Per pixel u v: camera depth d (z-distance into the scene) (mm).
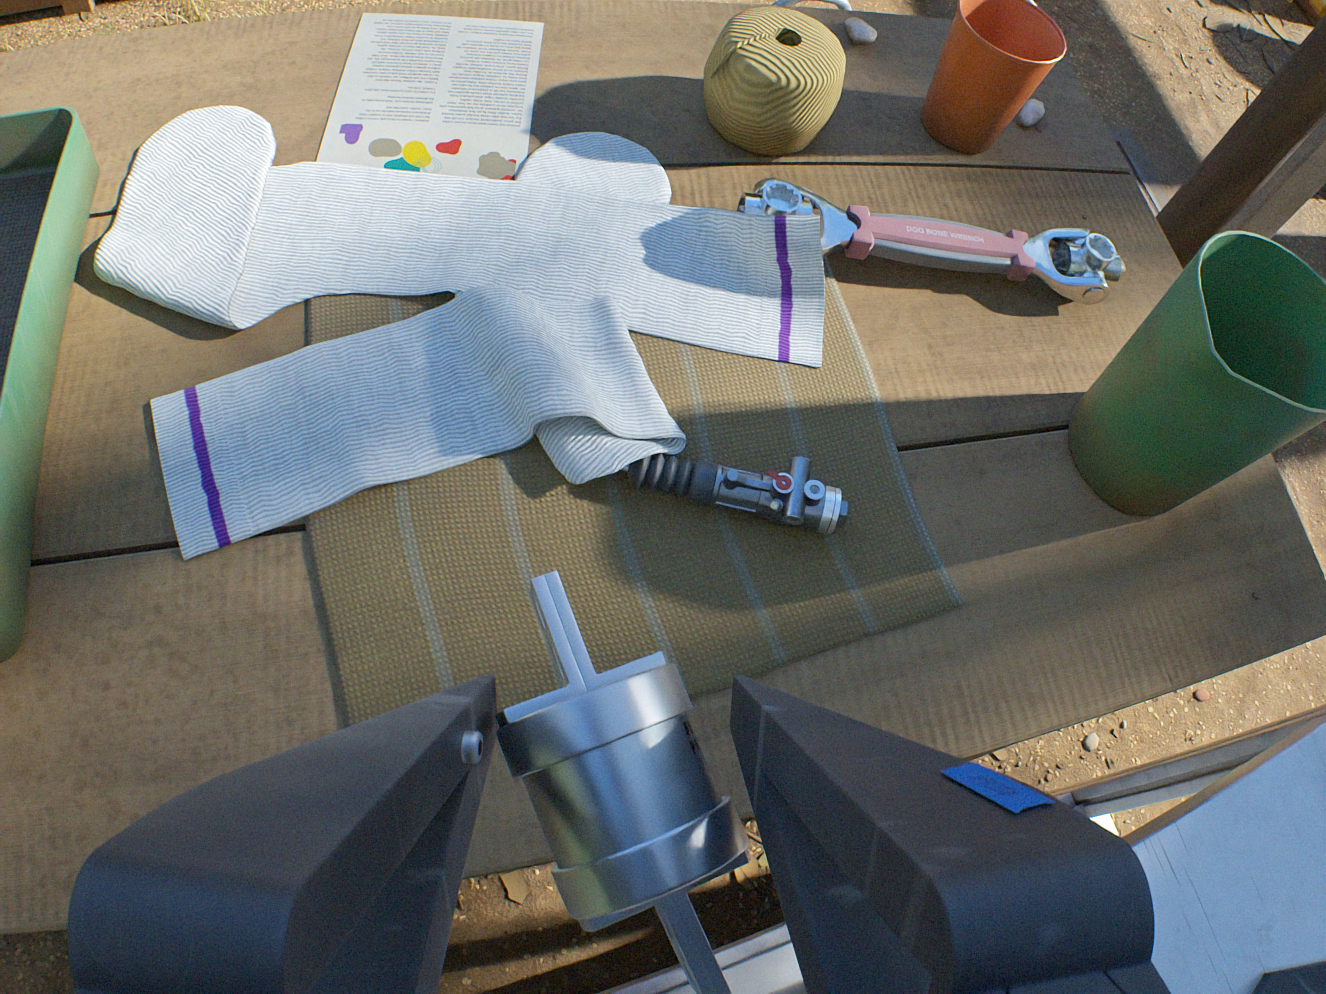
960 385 530
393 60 518
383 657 367
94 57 453
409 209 470
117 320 391
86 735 309
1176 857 553
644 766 119
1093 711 460
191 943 53
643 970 946
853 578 453
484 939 910
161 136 441
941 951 69
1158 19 2269
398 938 92
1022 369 550
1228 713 1333
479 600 393
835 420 492
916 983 99
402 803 86
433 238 466
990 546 487
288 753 86
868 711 425
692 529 440
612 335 460
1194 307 409
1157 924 528
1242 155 1035
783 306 511
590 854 115
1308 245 1982
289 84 488
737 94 518
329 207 455
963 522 489
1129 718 1279
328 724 349
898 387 516
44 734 301
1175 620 502
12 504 312
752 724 128
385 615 376
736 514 450
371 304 440
